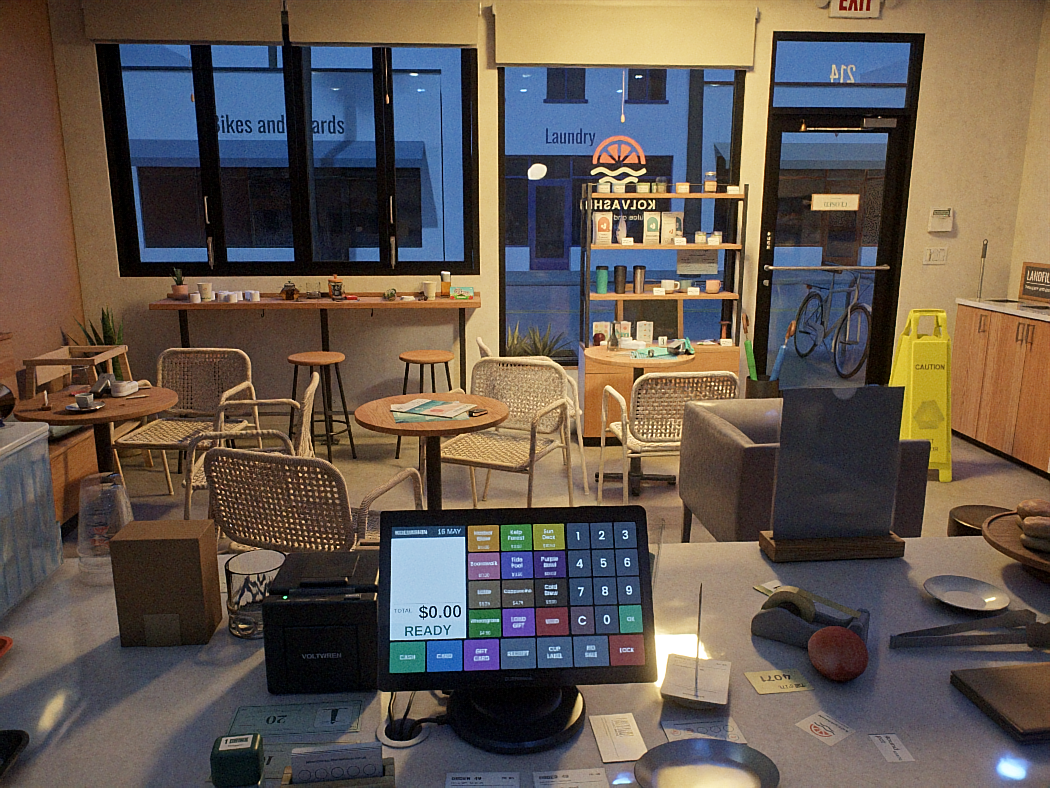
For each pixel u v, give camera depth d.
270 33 4.932
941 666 1.111
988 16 5.238
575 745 0.948
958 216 5.509
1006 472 4.849
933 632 1.177
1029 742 0.946
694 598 1.303
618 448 5.322
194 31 4.904
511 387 3.985
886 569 1.408
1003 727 0.975
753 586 1.345
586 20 5.028
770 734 0.968
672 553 1.472
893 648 1.155
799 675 1.088
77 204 5.142
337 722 0.989
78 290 5.220
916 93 5.335
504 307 5.472
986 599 1.285
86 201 5.142
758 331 5.618
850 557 1.441
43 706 1.021
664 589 1.334
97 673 1.093
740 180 5.373
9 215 4.448
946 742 0.954
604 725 0.982
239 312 5.351
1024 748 0.943
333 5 4.920
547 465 4.972
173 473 4.817
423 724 0.982
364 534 2.486
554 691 1.006
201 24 4.898
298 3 4.906
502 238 5.372
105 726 0.982
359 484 4.630
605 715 1.001
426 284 5.152
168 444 3.821
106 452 3.402
